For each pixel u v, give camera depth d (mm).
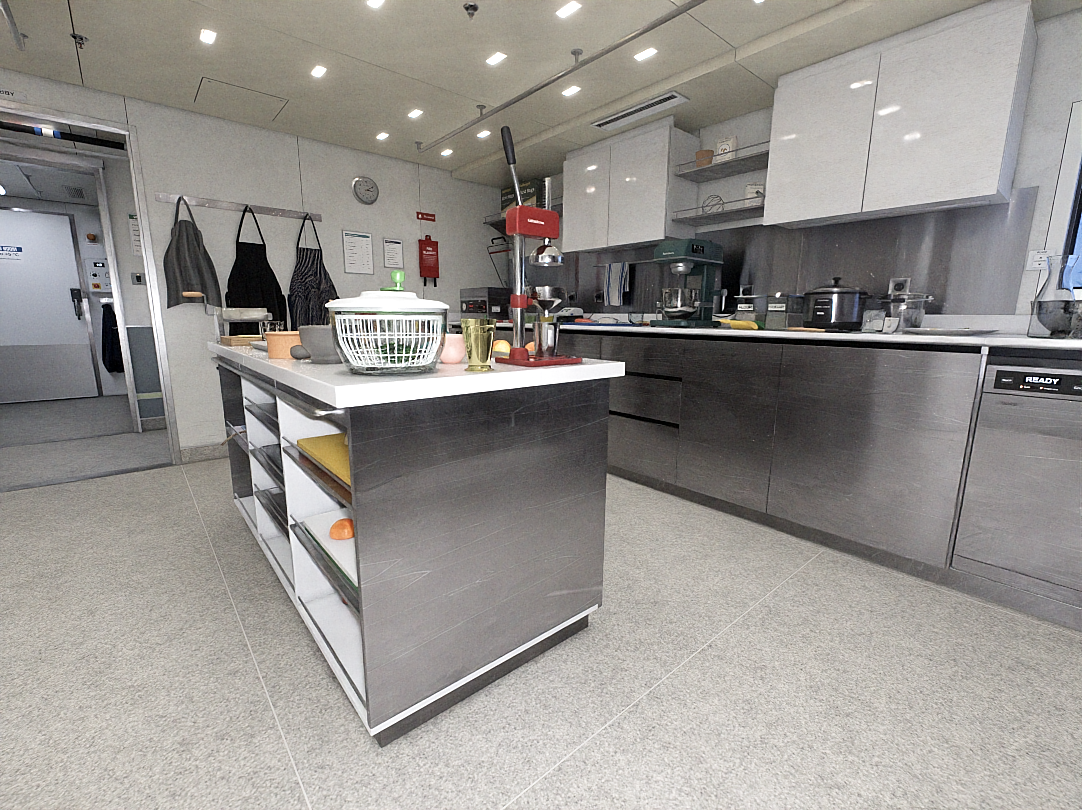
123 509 2412
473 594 1170
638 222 2999
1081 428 1476
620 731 1148
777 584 1788
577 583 1423
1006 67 1722
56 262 5184
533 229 1220
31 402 5218
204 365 3140
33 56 2298
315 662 1366
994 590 1683
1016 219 1982
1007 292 2027
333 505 1504
